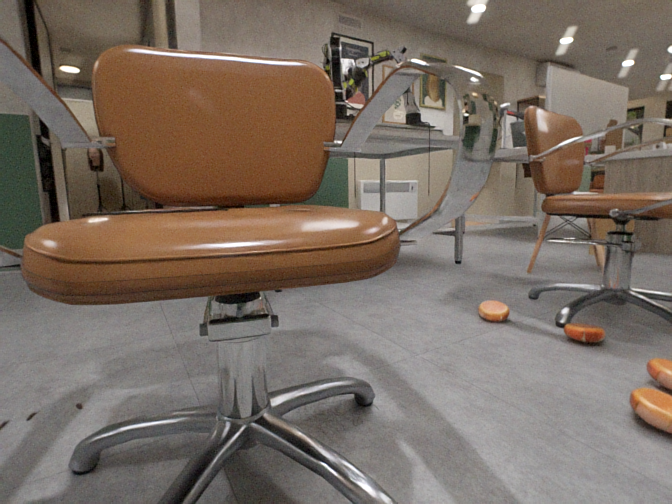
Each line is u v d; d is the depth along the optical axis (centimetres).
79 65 474.6
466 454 67.2
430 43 416.2
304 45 338.5
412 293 172.8
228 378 60.3
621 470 62.7
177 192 76.7
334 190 325.5
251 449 69.6
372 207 387.9
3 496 59.8
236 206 83.9
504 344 114.3
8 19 225.8
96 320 143.7
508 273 209.8
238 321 57.6
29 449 70.8
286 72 83.6
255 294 60.8
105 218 44.6
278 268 41.5
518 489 59.2
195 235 41.5
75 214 549.6
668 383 84.3
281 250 41.8
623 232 131.9
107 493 60.0
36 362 108.1
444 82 432.3
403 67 53.6
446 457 66.5
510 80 495.7
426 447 69.2
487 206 527.5
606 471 62.6
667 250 258.5
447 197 45.3
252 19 311.9
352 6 357.3
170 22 233.8
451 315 141.5
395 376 95.9
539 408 80.8
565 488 59.2
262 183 82.0
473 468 63.8
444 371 98.0
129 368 103.2
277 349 113.8
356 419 78.1
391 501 50.8
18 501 58.7
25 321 144.1
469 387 89.9
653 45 470.5
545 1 354.5
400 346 114.3
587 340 111.1
